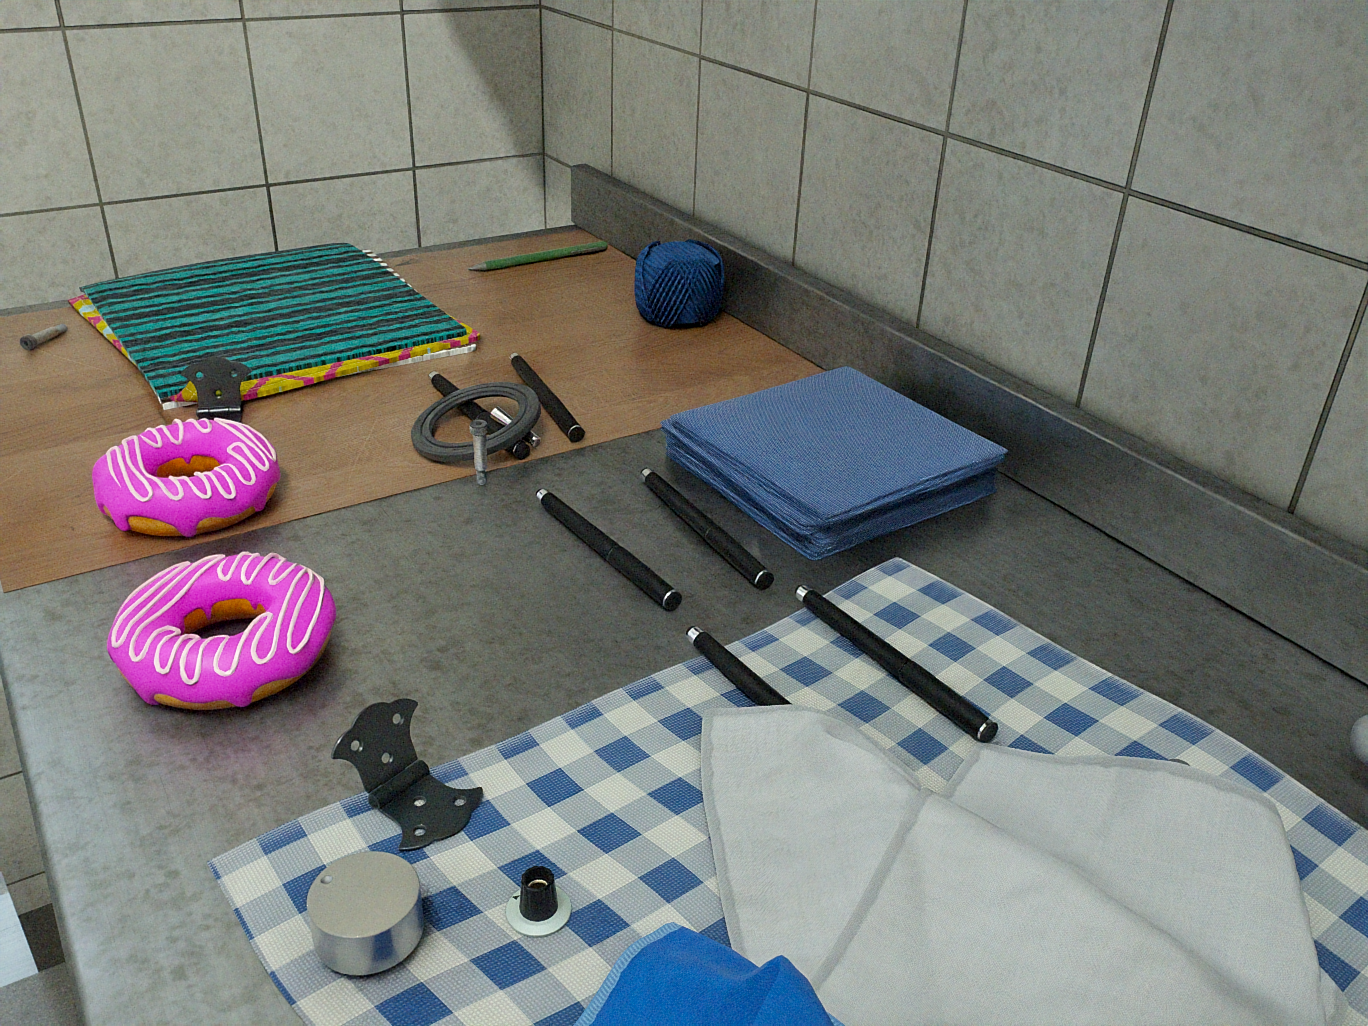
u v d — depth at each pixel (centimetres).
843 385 81.6
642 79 108.6
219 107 109.2
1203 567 66.2
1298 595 61.6
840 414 77.7
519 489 73.7
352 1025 41.0
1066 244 72.5
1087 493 71.9
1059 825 50.1
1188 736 55.8
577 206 118.7
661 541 69.1
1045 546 70.3
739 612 63.3
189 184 110.8
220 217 113.7
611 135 115.8
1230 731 56.4
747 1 92.8
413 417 81.6
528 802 50.5
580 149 121.9
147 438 70.5
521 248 113.4
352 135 117.0
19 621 60.2
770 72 92.6
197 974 42.7
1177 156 64.7
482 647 59.8
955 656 60.5
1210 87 62.1
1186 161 64.3
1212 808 46.7
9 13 97.4
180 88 106.8
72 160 104.7
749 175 98.3
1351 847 50.0
